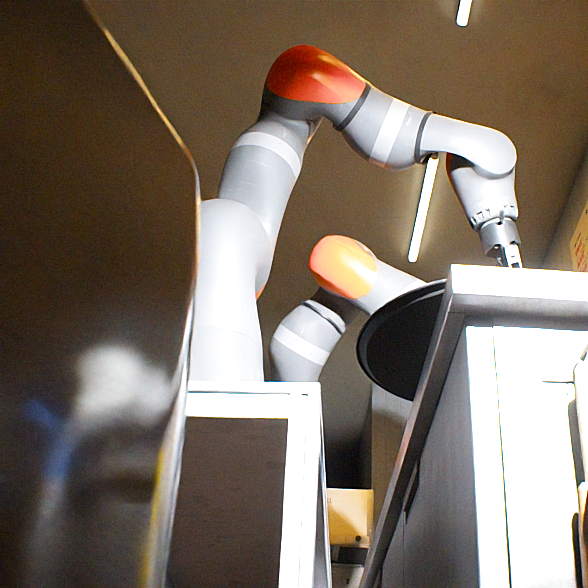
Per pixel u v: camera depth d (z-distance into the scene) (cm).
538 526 92.9
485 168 174.0
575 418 100.2
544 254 369.1
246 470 145.7
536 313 106.9
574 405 101.2
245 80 302.5
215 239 150.2
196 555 180.1
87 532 45.5
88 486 46.3
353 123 177.8
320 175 338.4
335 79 175.3
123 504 49.0
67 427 45.6
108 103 55.9
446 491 112.6
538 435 99.0
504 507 95.0
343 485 543.7
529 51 285.7
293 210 355.1
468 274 106.0
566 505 94.3
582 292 105.1
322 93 175.5
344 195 346.7
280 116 181.7
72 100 51.9
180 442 56.3
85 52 54.5
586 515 89.6
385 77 298.5
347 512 401.4
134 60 297.3
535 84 296.8
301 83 175.2
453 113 309.7
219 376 137.3
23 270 44.5
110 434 49.1
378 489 425.3
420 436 133.6
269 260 161.4
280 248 374.7
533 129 313.4
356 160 331.0
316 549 162.9
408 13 276.8
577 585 89.3
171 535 171.7
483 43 284.5
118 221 54.1
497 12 274.3
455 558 103.3
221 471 146.5
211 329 143.6
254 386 125.3
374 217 356.1
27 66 48.1
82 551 44.8
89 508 46.0
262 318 416.6
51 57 50.6
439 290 111.9
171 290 58.8
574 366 102.3
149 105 61.7
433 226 358.6
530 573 90.0
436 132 176.1
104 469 48.0
